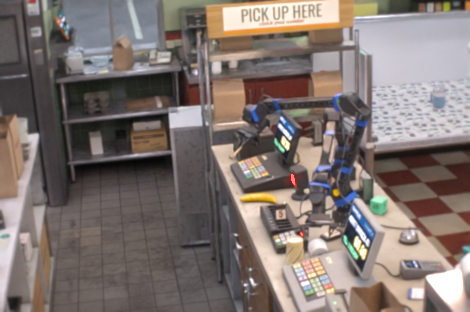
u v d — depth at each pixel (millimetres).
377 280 2814
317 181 3048
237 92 4432
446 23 5941
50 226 5587
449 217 5395
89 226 5561
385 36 5891
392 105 5517
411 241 3058
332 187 3238
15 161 3819
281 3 4196
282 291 2780
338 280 2706
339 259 2842
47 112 5676
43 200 4700
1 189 3616
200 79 4575
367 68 4615
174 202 5910
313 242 2992
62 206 5930
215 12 4148
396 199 5748
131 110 6350
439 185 5954
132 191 6158
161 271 4872
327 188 3017
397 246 3062
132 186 6259
